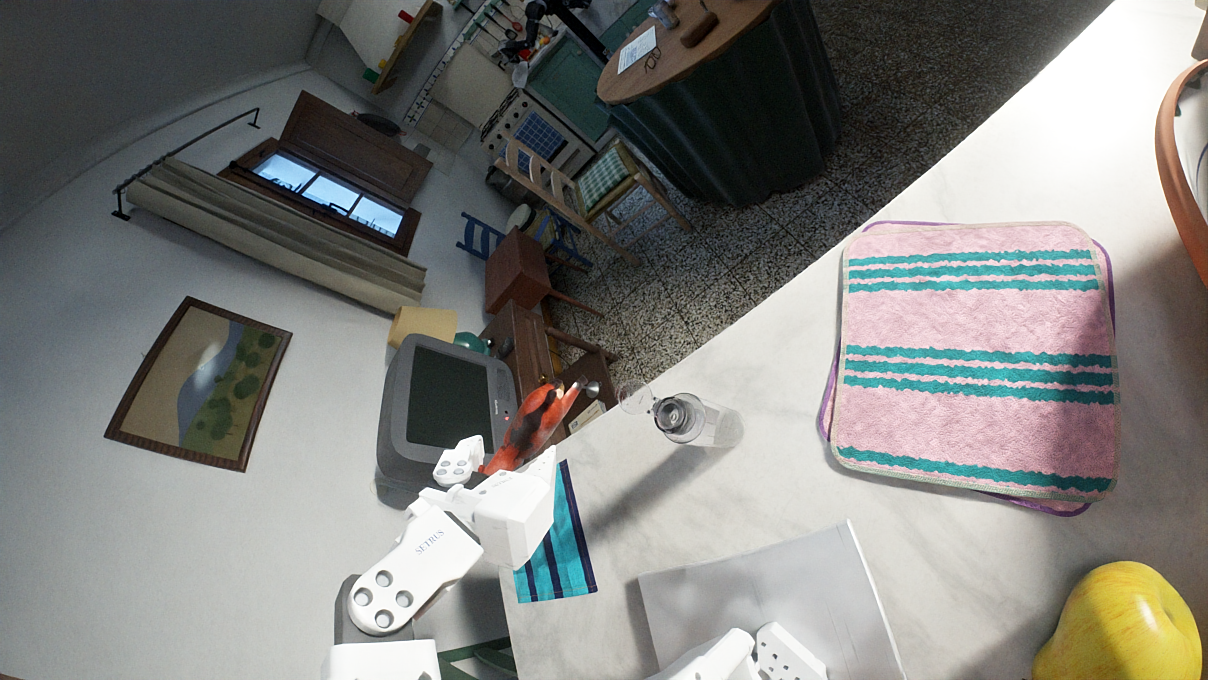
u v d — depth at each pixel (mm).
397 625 73
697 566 224
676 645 205
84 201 353
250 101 1120
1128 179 75
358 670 55
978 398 141
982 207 162
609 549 297
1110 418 77
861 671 122
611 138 2595
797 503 205
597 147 2630
